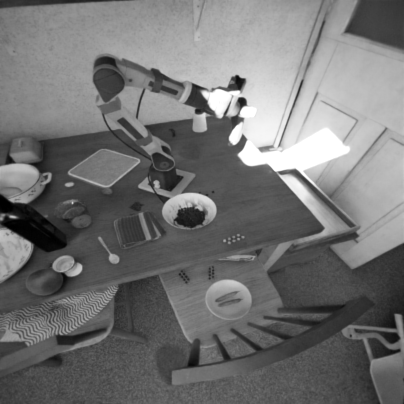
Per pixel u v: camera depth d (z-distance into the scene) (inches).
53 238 23.87
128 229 26.47
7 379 40.32
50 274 21.34
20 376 40.60
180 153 37.16
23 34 28.52
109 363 41.78
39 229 21.91
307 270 53.43
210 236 26.86
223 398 38.56
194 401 38.32
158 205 29.98
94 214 29.03
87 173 33.83
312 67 41.70
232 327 30.51
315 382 39.91
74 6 27.65
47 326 29.37
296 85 44.88
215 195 31.10
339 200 48.72
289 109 49.53
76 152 37.48
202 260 25.13
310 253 48.12
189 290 33.79
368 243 46.02
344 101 38.87
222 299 31.31
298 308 26.53
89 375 40.66
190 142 39.15
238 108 27.08
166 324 46.01
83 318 31.24
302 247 37.80
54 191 31.70
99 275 23.76
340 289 50.48
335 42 36.41
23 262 24.04
